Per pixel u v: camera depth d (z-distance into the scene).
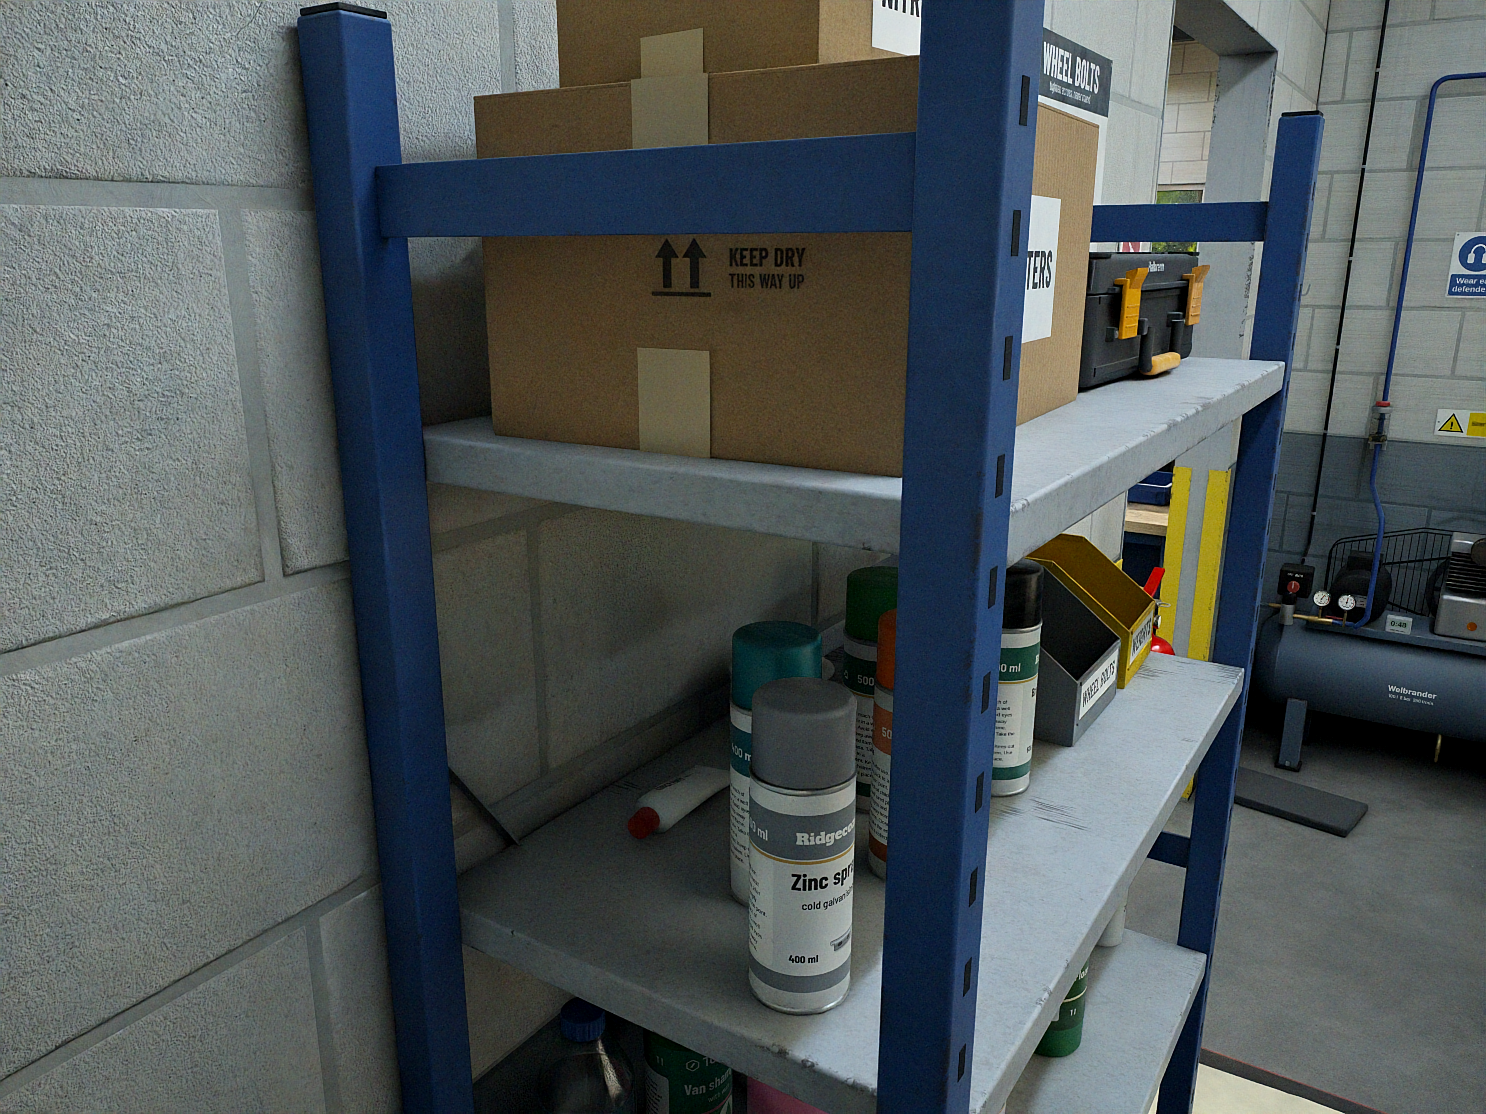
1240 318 3.291
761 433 0.608
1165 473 4.352
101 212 0.562
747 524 0.583
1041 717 1.063
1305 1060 2.535
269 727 0.689
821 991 0.685
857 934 0.767
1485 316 3.700
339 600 0.719
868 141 0.476
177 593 0.626
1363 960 2.891
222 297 0.622
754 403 0.605
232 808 0.676
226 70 0.605
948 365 0.462
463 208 0.613
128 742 0.614
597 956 0.744
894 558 1.226
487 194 0.601
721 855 0.868
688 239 0.602
